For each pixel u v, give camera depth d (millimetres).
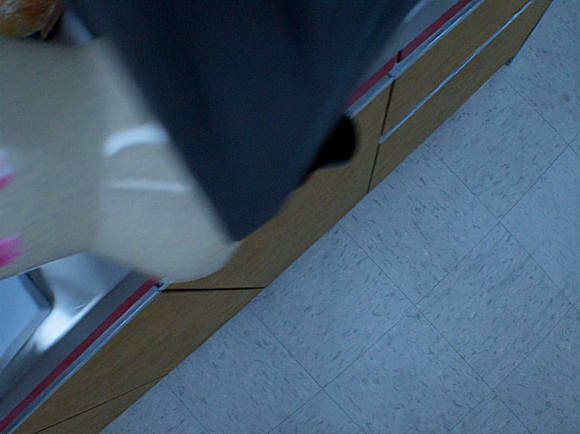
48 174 77
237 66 62
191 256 97
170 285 465
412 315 1130
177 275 104
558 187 1135
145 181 86
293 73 70
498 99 1191
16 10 276
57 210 80
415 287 1140
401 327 1129
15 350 274
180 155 60
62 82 80
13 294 269
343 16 67
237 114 69
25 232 77
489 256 1130
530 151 1159
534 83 1186
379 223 1176
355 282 1159
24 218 76
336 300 1157
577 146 1145
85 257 285
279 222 610
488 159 1169
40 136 75
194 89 61
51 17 302
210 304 723
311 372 1135
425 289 1137
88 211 86
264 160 80
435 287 1135
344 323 1146
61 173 78
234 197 82
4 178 71
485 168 1167
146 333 557
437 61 539
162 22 51
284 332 1159
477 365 1090
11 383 278
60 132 78
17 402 308
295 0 55
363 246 1171
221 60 60
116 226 90
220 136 70
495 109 1188
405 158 1082
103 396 689
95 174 83
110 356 514
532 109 1176
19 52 77
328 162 139
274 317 1168
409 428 1084
